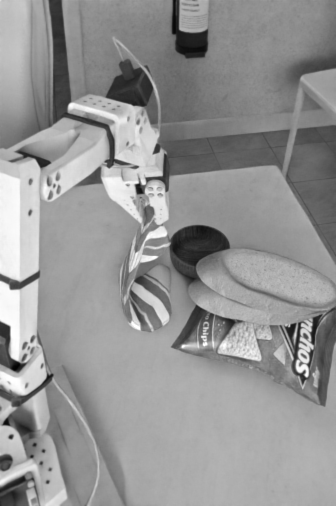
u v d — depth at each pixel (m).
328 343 0.594
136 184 0.586
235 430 0.553
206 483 0.512
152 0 2.477
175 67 2.670
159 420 0.560
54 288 0.697
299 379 0.549
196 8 2.363
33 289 0.419
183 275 0.718
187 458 0.530
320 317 0.593
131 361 0.615
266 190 0.862
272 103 2.884
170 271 0.706
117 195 0.593
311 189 2.562
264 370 0.571
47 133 0.457
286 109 2.920
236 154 2.781
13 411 0.490
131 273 0.635
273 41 2.698
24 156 0.417
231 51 2.683
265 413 0.568
